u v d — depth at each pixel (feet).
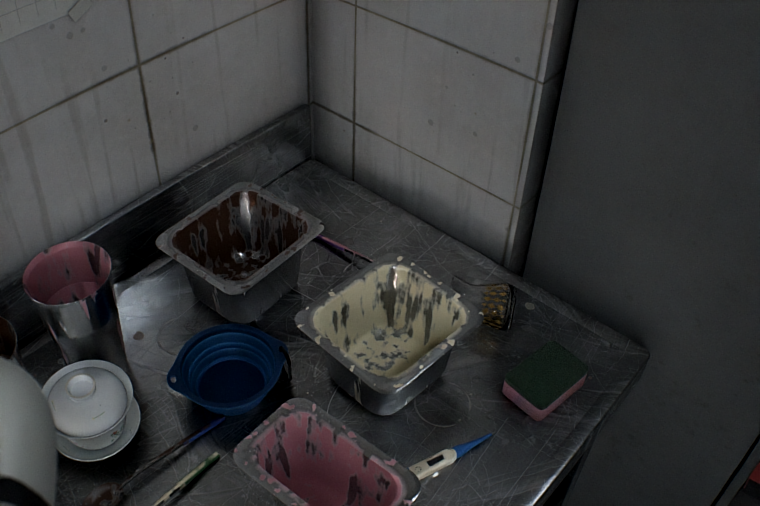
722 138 2.717
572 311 3.462
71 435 2.636
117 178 3.294
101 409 2.666
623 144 3.033
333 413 3.035
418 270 3.170
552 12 2.860
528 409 3.029
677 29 2.618
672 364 3.443
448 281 3.596
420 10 3.292
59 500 2.682
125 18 2.922
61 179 3.051
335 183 4.105
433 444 2.943
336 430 2.591
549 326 3.409
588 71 2.967
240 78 3.601
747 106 2.585
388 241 3.784
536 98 3.128
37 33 2.644
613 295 3.482
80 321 2.727
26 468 0.811
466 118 3.447
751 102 2.567
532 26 2.955
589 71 2.964
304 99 4.049
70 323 2.717
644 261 3.261
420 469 2.820
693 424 3.537
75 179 3.110
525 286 3.573
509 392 3.080
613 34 2.805
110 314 2.845
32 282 2.789
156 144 3.383
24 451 0.822
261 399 2.997
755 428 3.285
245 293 3.186
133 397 2.919
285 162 4.095
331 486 2.764
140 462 2.826
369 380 2.751
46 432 0.896
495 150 3.430
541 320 3.434
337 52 3.786
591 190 3.264
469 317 2.989
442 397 3.110
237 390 3.085
